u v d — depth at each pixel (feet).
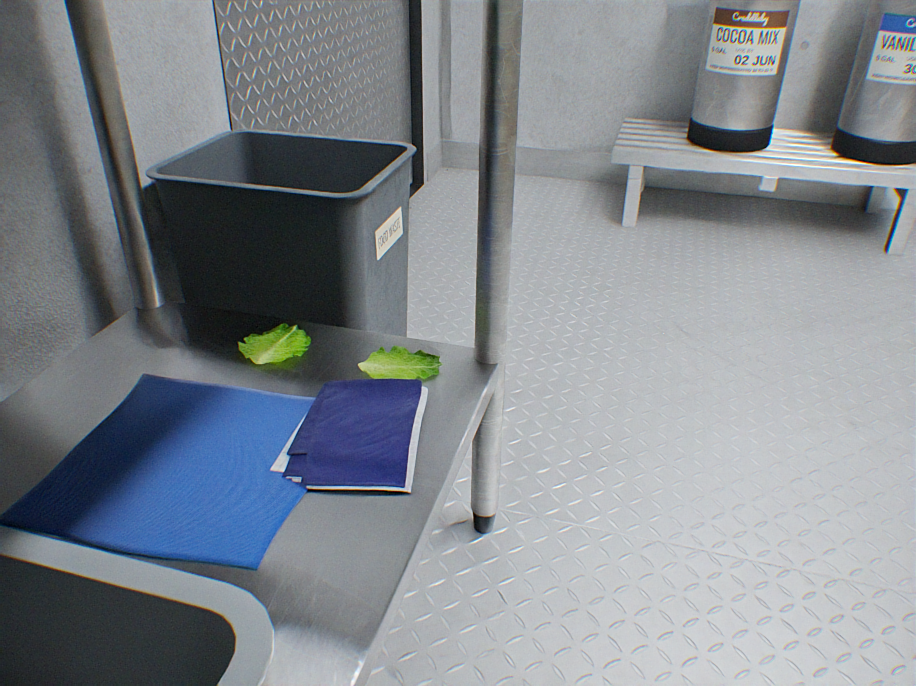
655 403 4.523
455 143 8.338
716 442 4.198
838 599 3.255
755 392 4.628
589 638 3.078
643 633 3.100
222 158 4.051
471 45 7.794
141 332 3.287
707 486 3.882
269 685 1.811
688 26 7.138
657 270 6.156
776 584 3.325
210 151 3.939
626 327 5.329
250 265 3.580
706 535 3.581
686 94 7.434
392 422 2.653
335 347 3.182
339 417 2.673
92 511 2.317
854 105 6.291
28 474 2.472
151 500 2.363
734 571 3.389
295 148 4.096
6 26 2.816
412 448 2.551
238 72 4.526
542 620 3.154
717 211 7.336
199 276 3.706
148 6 3.538
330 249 3.403
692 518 3.680
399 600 2.111
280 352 3.123
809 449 4.147
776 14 6.012
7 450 2.579
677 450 4.136
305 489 2.407
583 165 8.050
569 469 3.994
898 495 3.828
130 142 3.145
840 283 5.958
